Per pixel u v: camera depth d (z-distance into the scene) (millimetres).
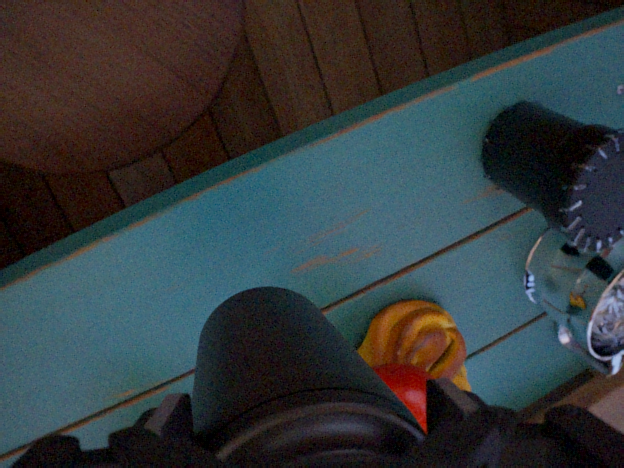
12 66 458
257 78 1281
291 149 366
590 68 412
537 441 128
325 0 1247
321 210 388
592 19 421
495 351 522
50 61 470
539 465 128
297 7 1235
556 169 332
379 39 1334
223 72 528
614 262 405
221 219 366
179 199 355
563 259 442
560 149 333
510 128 383
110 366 387
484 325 499
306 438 155
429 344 429
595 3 1078
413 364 434
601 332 472
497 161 393
